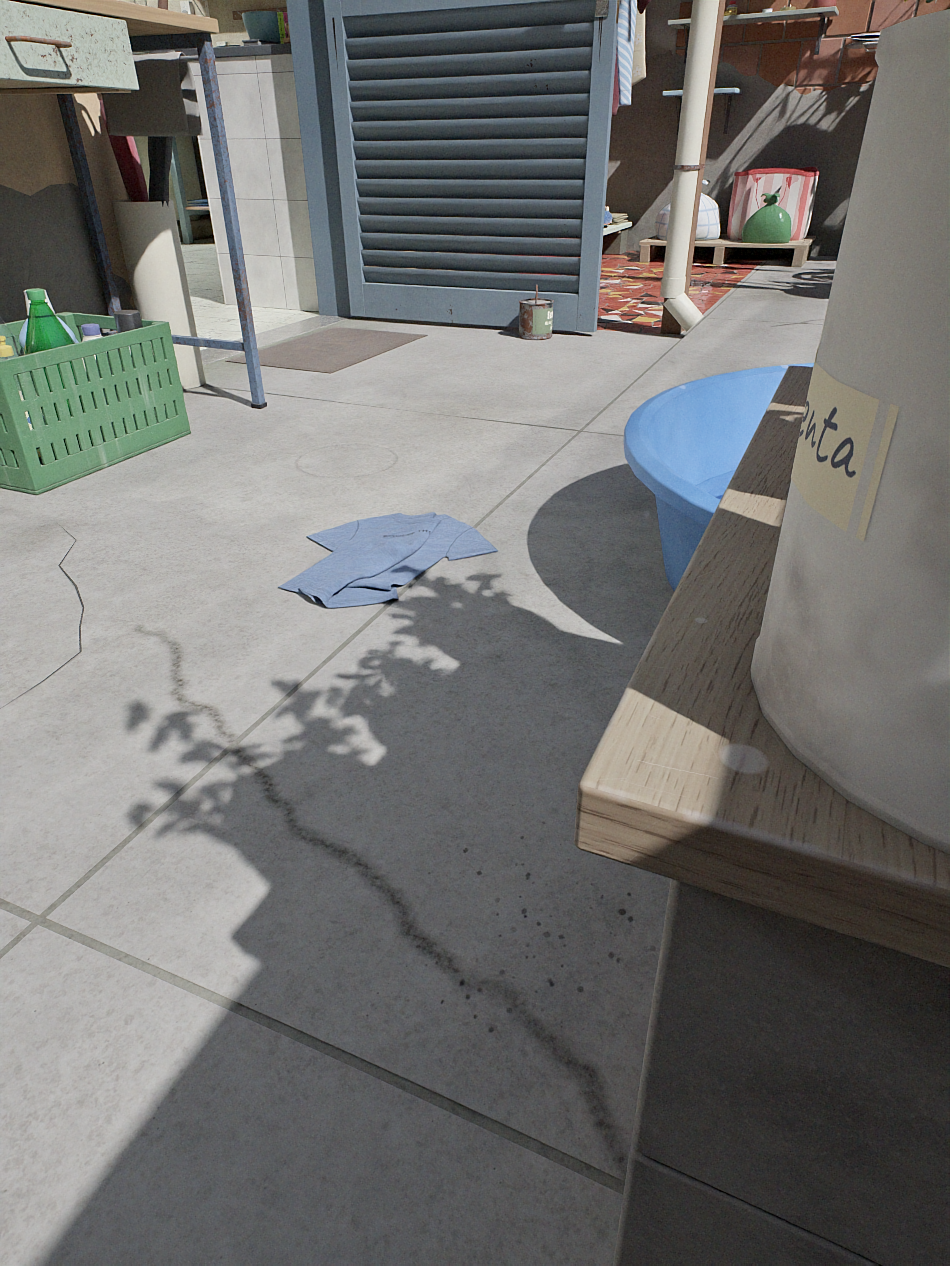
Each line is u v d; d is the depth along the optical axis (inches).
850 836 9.09
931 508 7.77
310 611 46.76
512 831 31.55
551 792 33.43
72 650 43.43
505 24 100.65
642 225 197.52
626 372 95.15
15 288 76.99
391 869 29.94
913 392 7.69
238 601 47.91
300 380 93.62
